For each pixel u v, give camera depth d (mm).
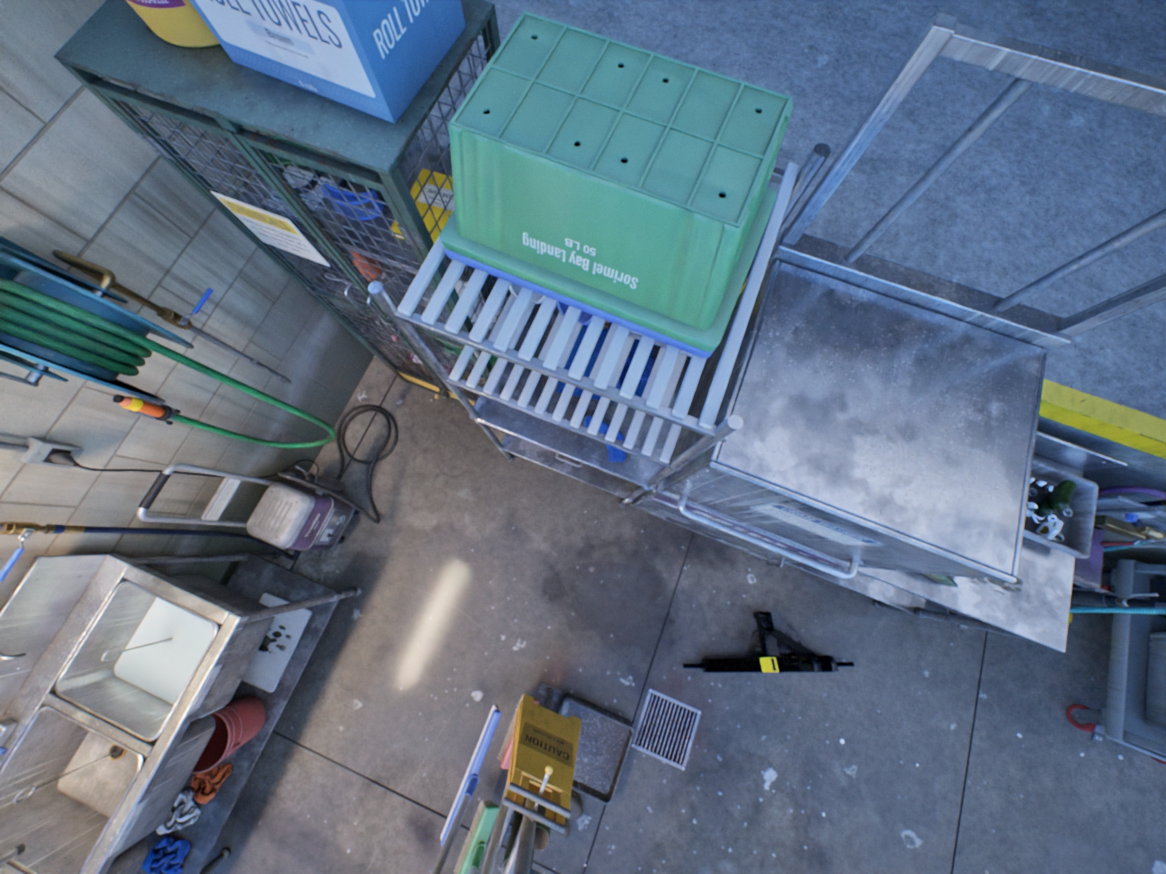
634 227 652
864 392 1044
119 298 1075
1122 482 1666
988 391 1044
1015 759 2104
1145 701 1947
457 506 2419
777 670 1860
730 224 591
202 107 819
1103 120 1722
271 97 824
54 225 1118
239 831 2030
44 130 1041
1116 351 1463
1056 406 1416
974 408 1033
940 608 2281
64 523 1394
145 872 1809
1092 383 1434
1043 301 1513
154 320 1422
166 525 1741
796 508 1061
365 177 833
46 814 1435
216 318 1619
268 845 2016
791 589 2306
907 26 1855
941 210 1611
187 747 1511
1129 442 1440
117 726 1375
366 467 2476
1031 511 1507
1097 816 2044
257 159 915
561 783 1255
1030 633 1440
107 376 1063
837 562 1506
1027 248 1568
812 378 1053
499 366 1223
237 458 1953
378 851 2010
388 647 2233
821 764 2099
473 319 1578
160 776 1437
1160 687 1909
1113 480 1676
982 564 943
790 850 2011
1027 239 1578
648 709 2161
